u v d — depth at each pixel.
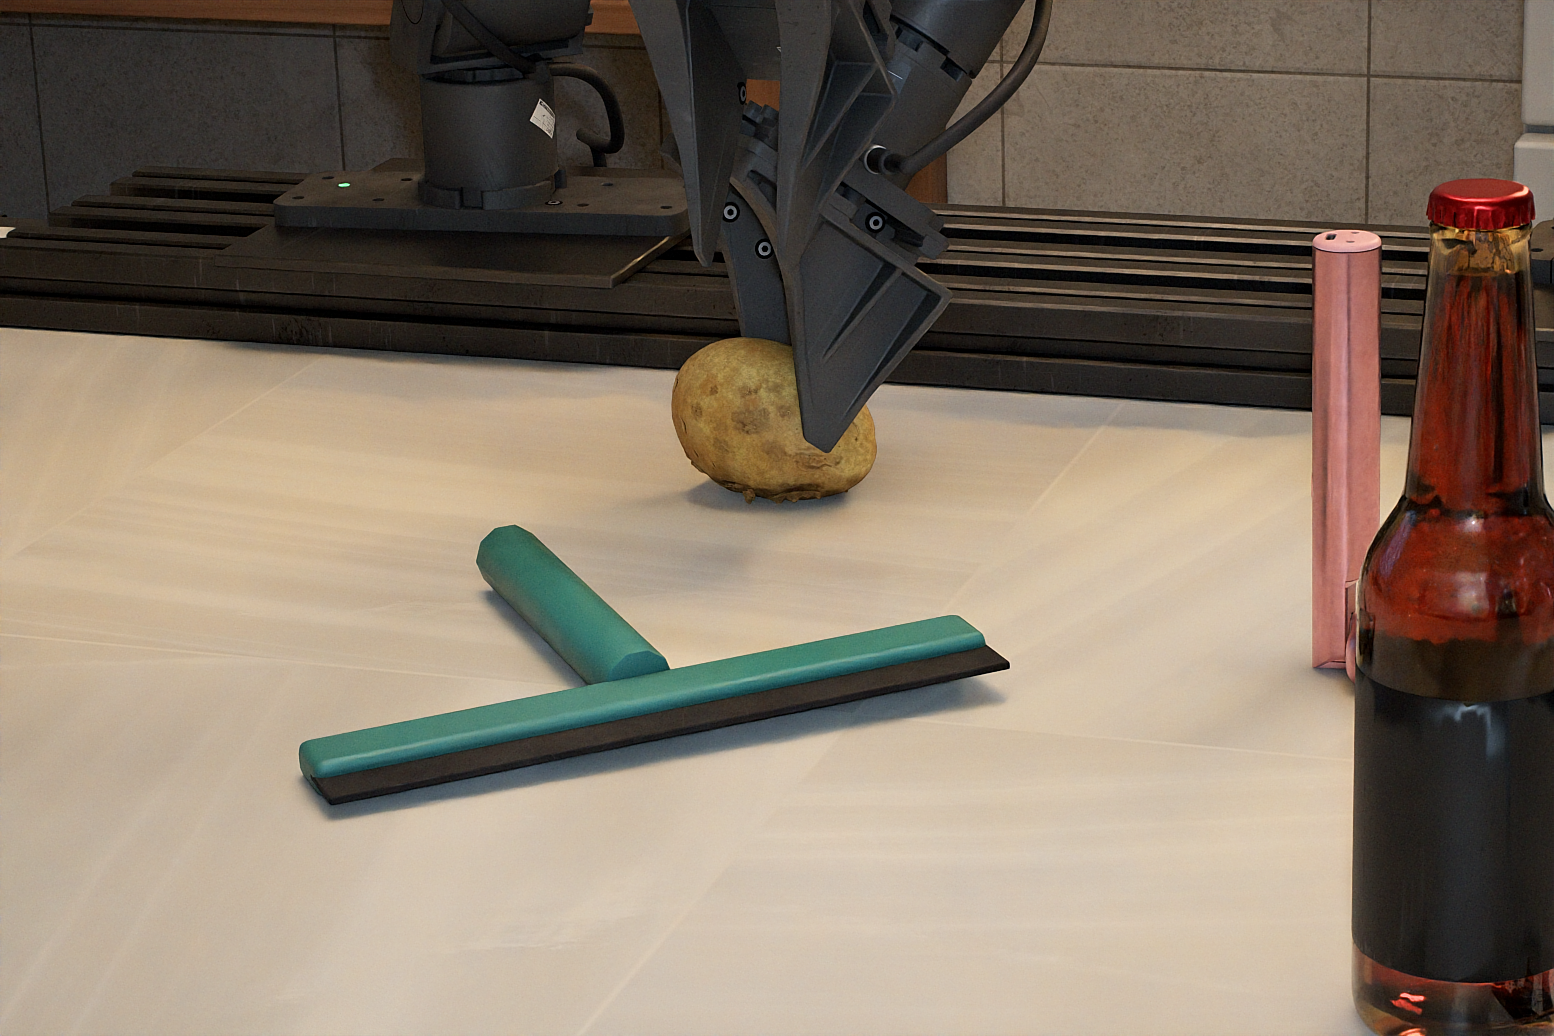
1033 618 1.380
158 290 1.782
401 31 1.750
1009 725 1.282
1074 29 3.061
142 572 1.464
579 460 1.579
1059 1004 1.079
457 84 1.749
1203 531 1.465
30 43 3.397
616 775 1.253
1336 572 1.300
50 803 1.247
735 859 1.184
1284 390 1.608
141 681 1.352
